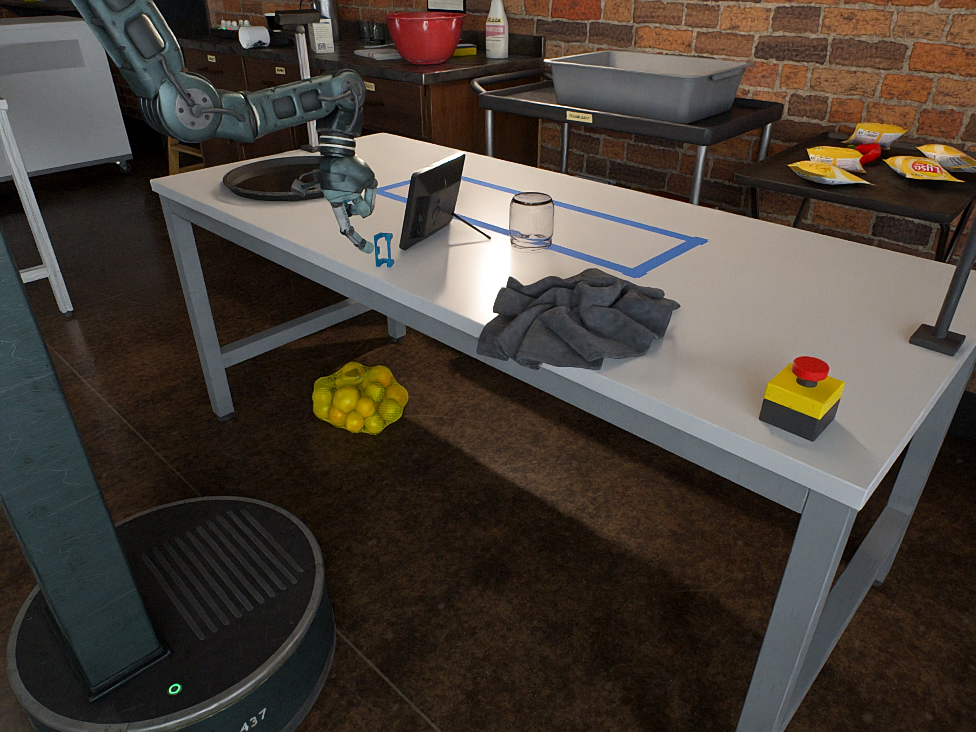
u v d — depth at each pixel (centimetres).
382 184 174.0
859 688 135.5
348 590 157.0
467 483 189.0
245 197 164.1
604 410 97.4
